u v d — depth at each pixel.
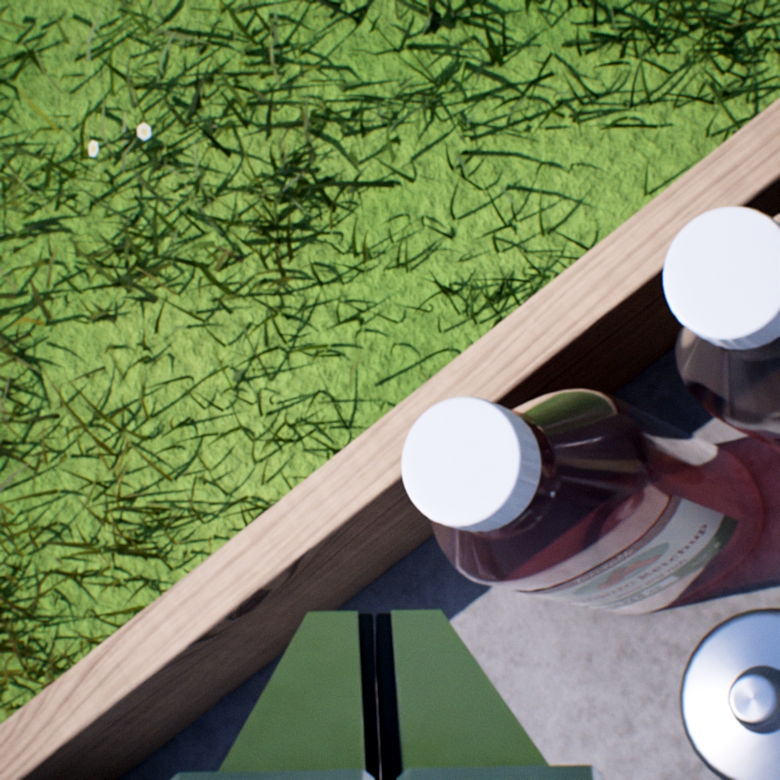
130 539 2.297
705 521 0.704
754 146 0.714
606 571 0.684
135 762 0.847
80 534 2.321
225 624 0.775
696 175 0.720
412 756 0.260
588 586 0.694
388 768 0.266
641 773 0.768
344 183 2.227
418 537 0.808
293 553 0.761
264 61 2.310
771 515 0.763
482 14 2.172
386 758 0.267
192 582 0.776
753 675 0.564
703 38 2.094
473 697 0.272
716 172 0.718
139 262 2.357
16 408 2.388
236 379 2.272
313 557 0.767
